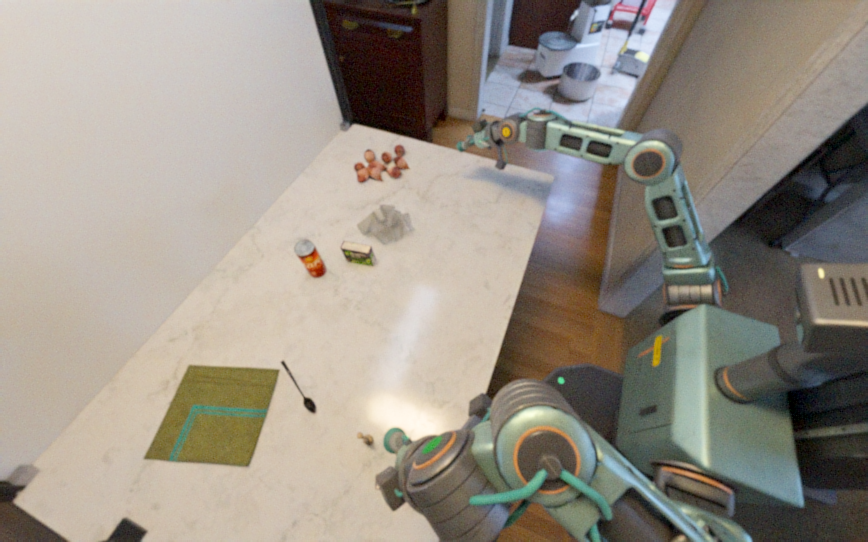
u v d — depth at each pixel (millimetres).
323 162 1232
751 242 2043
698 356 642
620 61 3055
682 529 237
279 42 946
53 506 670
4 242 568
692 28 1771
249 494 680
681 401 615
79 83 592
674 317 772
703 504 551
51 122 575
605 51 3354
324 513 663
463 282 952
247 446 720
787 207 2200
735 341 651
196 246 906
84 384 755
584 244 2038
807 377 470
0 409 632
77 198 640
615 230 1990
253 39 871
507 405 259
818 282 388
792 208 2195
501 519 243
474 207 1109
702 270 721
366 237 1041
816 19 813
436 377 807
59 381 708
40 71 545
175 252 856
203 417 752
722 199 1049
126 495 680
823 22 785
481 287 943
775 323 1753
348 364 825
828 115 790
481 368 819
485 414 362
